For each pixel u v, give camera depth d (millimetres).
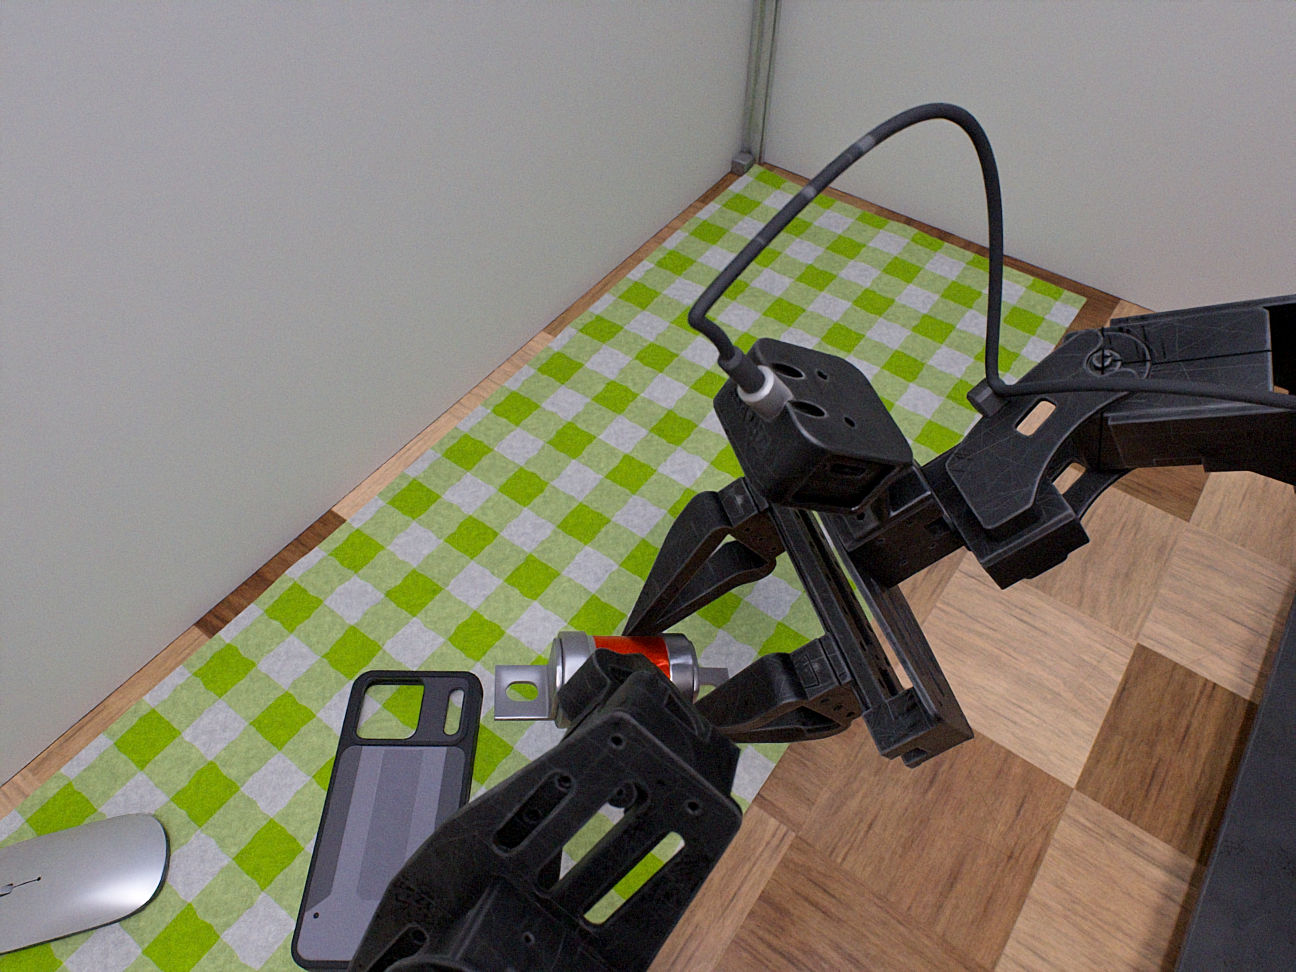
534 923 229
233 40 448
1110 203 780
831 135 902
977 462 300
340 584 632
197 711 574
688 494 683
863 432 257
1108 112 733
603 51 690
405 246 614
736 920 499
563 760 222
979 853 522
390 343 647
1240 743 563
